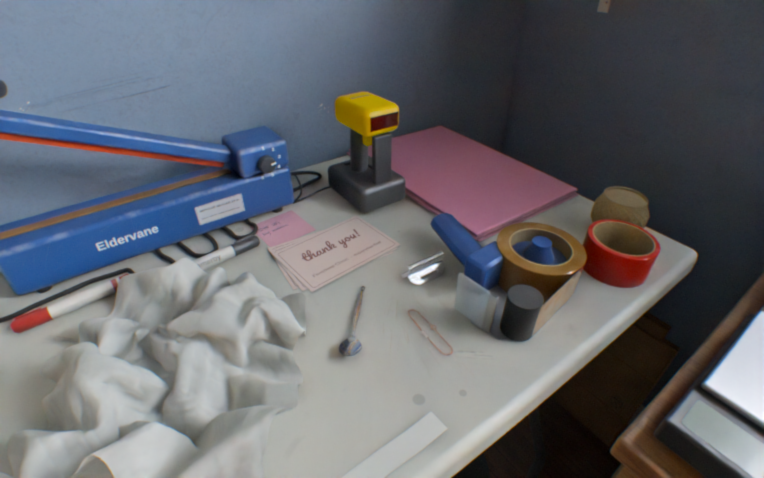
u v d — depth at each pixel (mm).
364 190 639
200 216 588
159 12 572
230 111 703
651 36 781
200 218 589
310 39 723
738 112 706
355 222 637
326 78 779
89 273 543
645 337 969
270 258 570
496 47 999
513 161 799
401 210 673
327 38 741
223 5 617
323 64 761
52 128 453
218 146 595
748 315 419
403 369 419
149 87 612
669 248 586
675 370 973
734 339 389
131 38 568
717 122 738
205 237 612
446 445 353
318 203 692
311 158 846
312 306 494
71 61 539
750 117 693
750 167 718
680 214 850
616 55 850
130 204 546
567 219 650
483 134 1129
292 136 797
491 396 392
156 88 618
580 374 1120
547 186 715
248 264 559
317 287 517
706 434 310
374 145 611
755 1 633
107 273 543
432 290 517
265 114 743
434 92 953
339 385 404
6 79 506
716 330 443
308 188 735
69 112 566
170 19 585
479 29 939
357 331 462
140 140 516
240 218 628
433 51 894
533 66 1026
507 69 1060
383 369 420
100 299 501
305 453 347
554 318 475
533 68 1028
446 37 896
